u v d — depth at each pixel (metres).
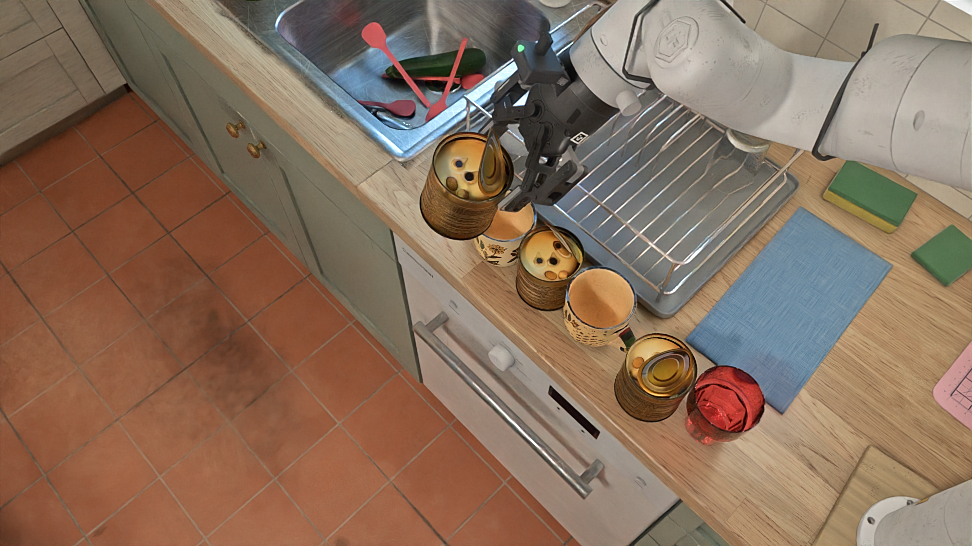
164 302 2.020
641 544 1.235
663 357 0.831
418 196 1.095
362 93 1.438
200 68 1.452
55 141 2.302
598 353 0.970
